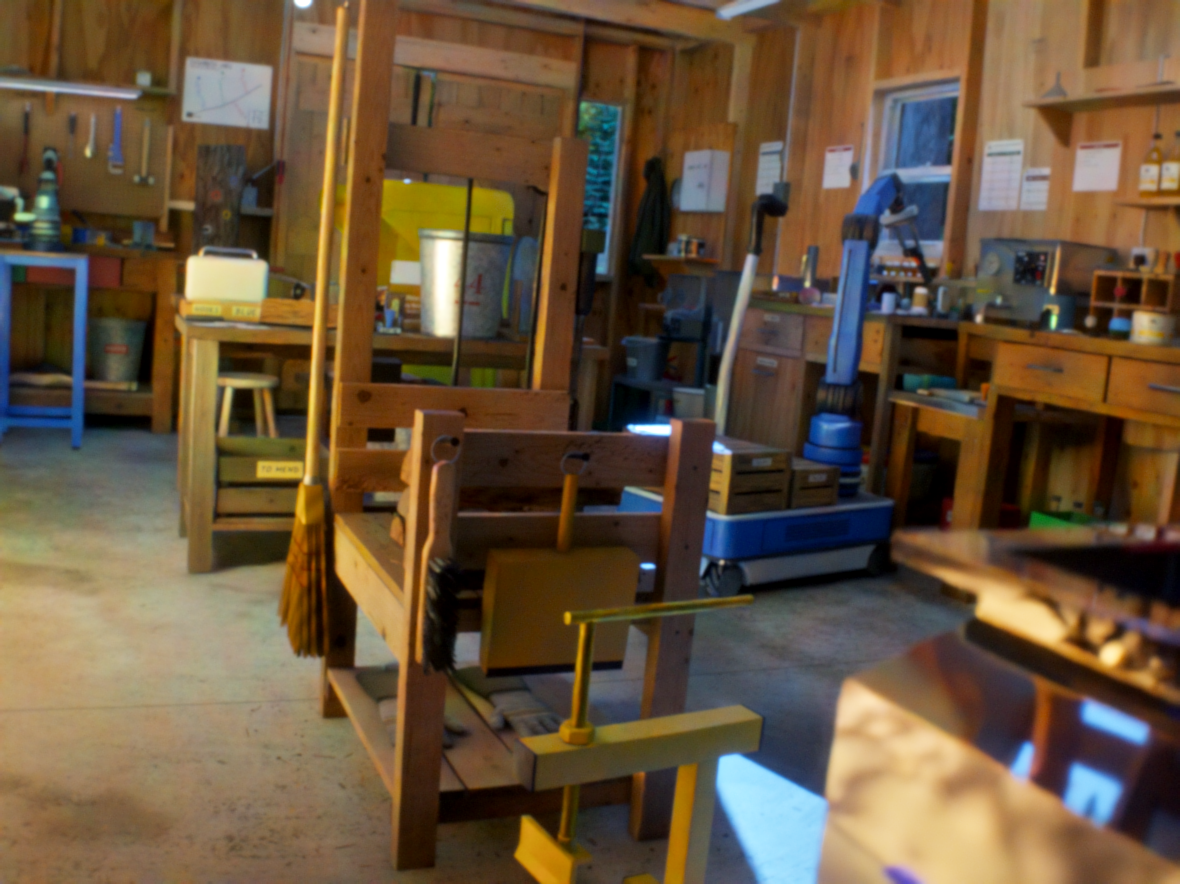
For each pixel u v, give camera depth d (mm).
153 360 5880
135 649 2529
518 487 1832
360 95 2081
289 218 6178
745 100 6165
